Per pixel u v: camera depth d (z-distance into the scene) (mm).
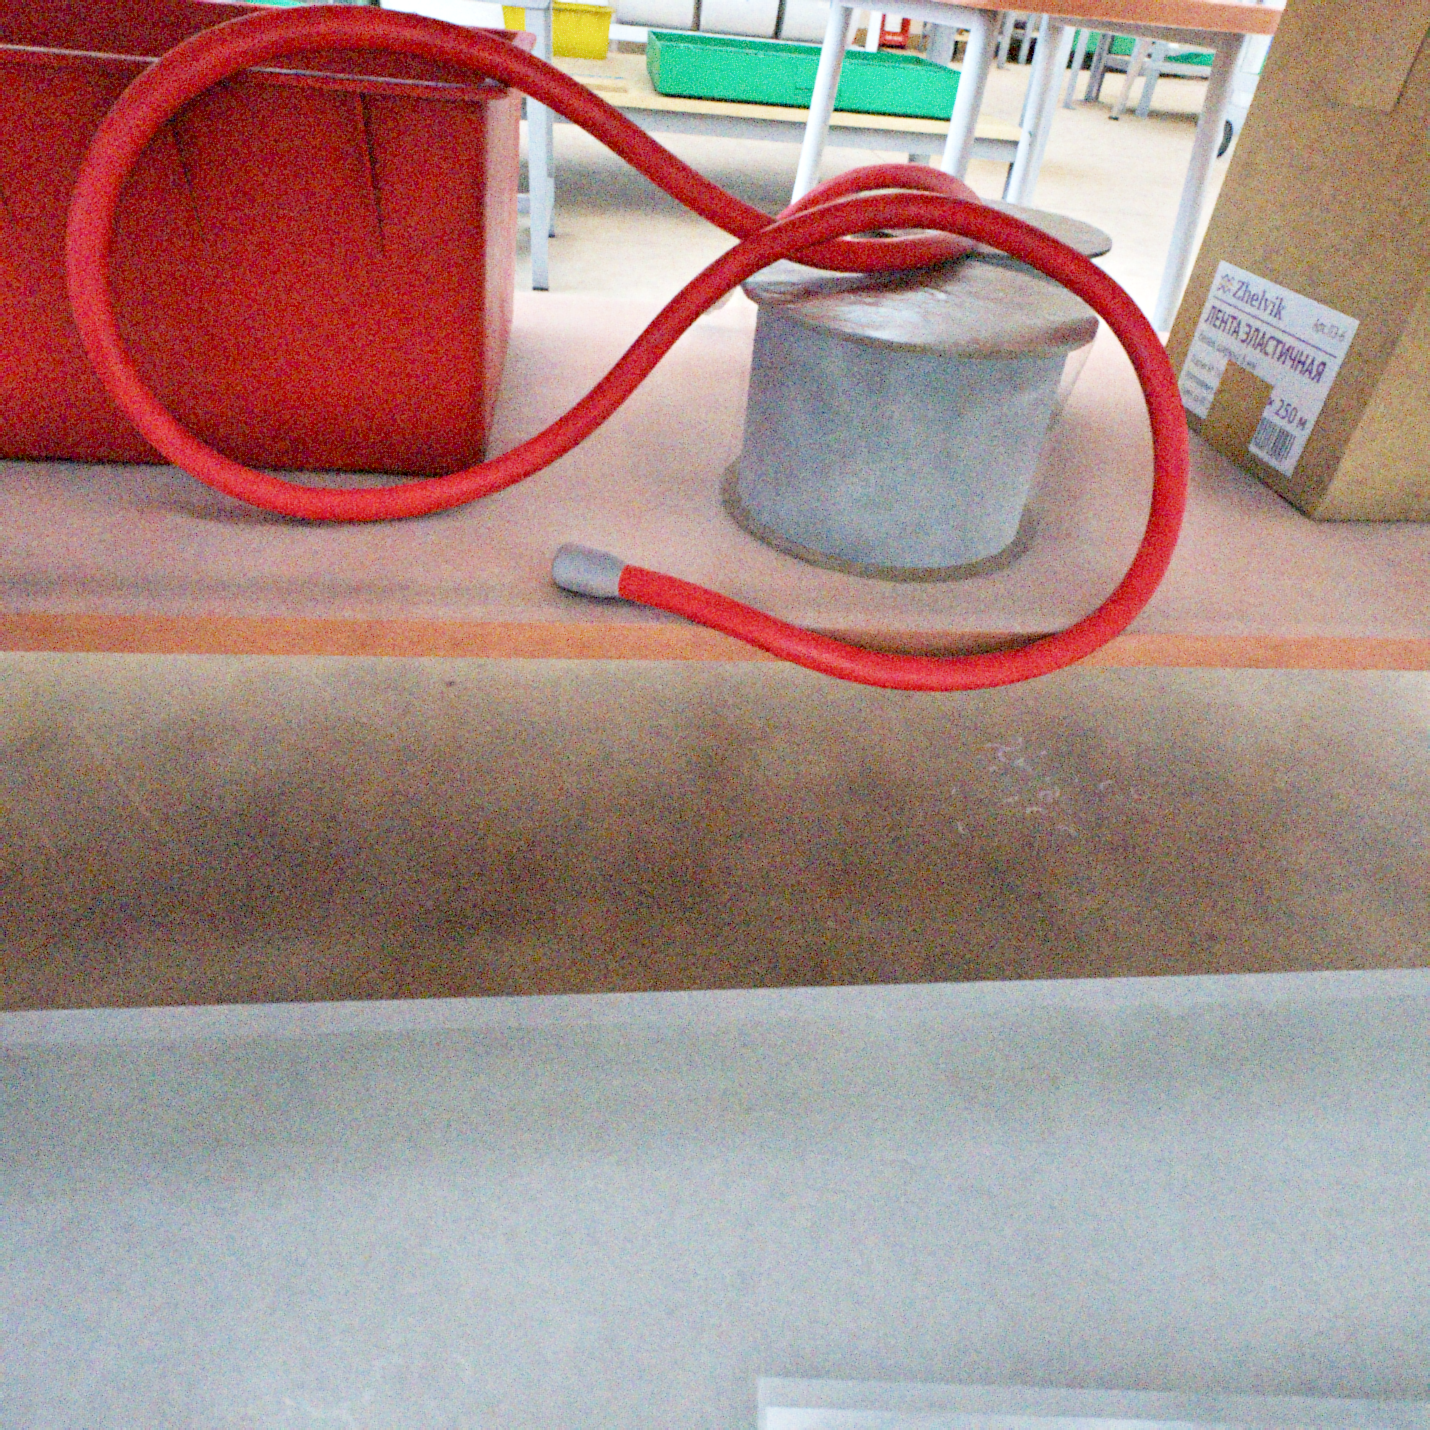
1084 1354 205
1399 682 885
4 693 709
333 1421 185
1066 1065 260
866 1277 214
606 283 1673
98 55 366
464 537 454
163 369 449
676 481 520
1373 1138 251
